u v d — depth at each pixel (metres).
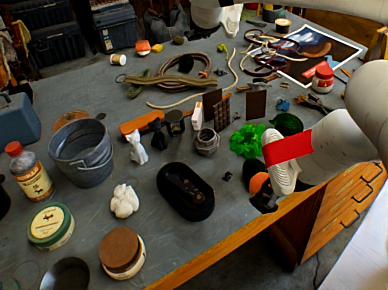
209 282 1.247
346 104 0.275
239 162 0.765
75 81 1.138
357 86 0.265
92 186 0.699
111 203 0.630
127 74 1.173
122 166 0.762
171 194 0.658
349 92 0.274
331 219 1.101
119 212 0.609
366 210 1.521
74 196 0.678
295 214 1.074
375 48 0.836
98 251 0.561
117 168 0.756
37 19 2.819
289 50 1.248
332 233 1.250
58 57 3.075
